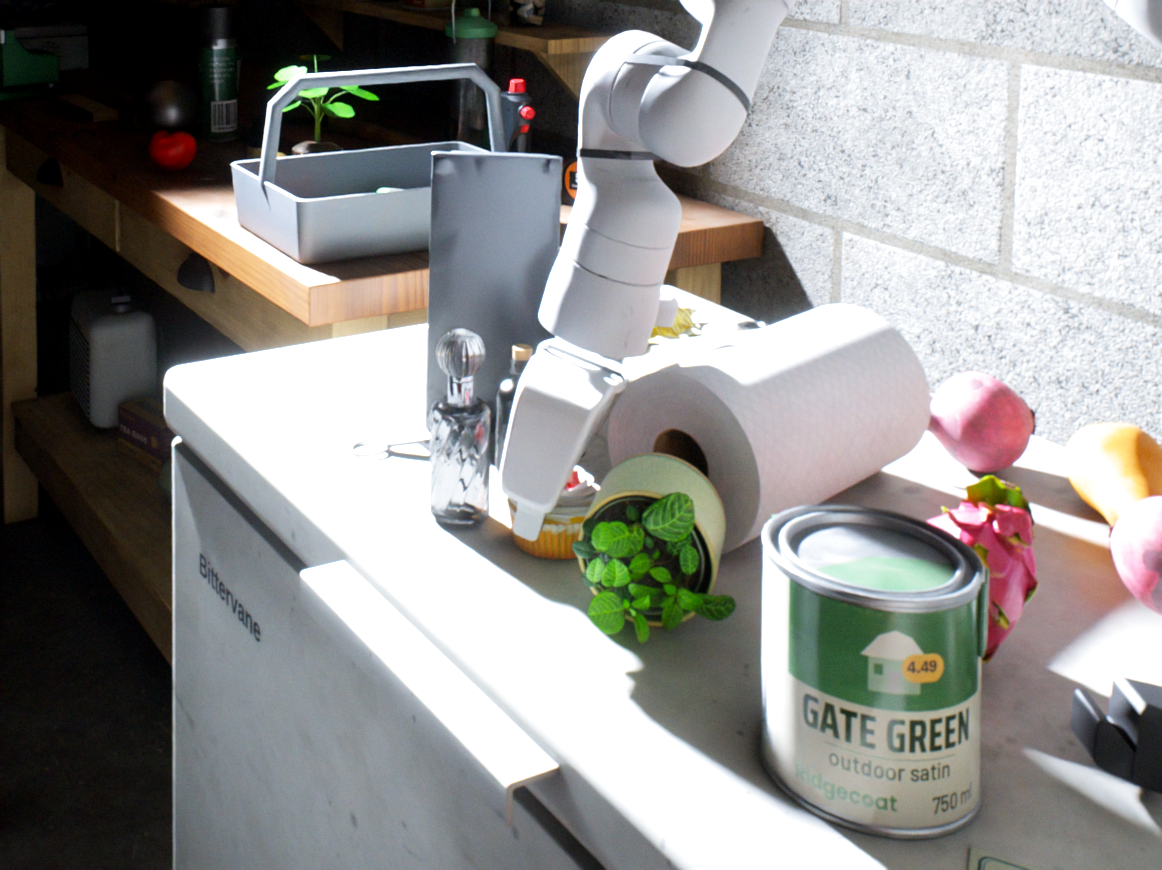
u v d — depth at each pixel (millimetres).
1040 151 1488
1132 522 959
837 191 1725
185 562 1360
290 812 1171
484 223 1212
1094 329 1447
